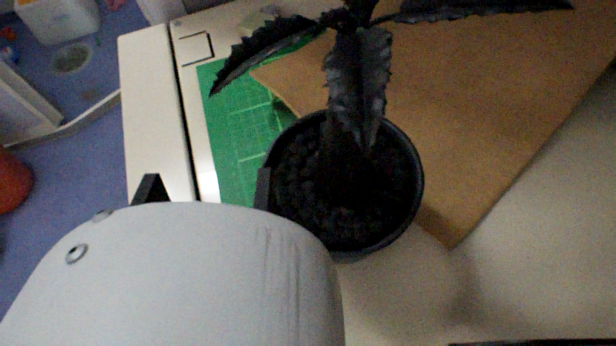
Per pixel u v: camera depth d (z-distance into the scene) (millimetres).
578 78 290
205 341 60
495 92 305
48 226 1333
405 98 312
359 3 106
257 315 66
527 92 298
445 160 284
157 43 388
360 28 108
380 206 197
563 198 265
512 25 337
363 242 195
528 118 289
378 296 248
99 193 1374
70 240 81
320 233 195
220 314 64
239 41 377
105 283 67
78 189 1393
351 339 238
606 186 265
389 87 319
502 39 330
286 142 224
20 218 1362
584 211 259
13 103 1341
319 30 98
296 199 204
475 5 92
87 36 1820
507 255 251
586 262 243
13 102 1337
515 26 336
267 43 109
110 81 1652
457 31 341
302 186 207
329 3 388
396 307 244
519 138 284
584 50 300
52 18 1717
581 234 252
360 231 191
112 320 61
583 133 287
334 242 192
